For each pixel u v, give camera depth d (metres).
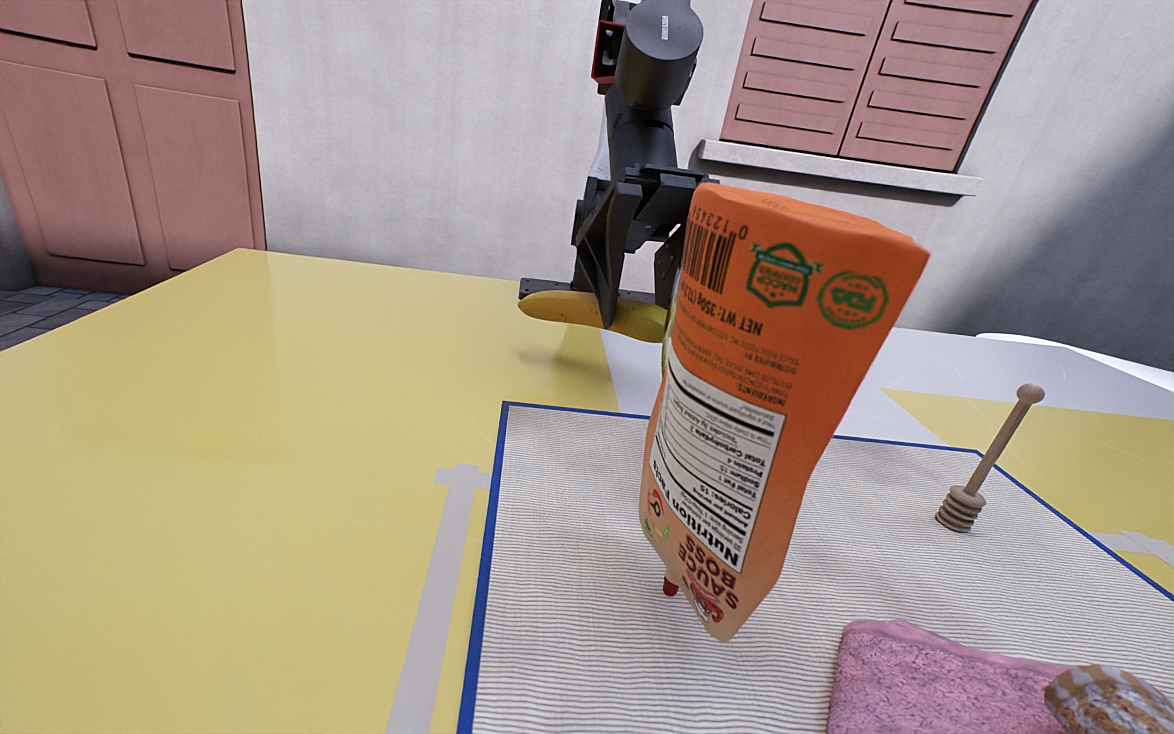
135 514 0.290
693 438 0.224
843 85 2.029
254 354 0.468
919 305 2.402
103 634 0.230
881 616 0.289
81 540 0.271
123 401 0.380
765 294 0.182
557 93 1.986
